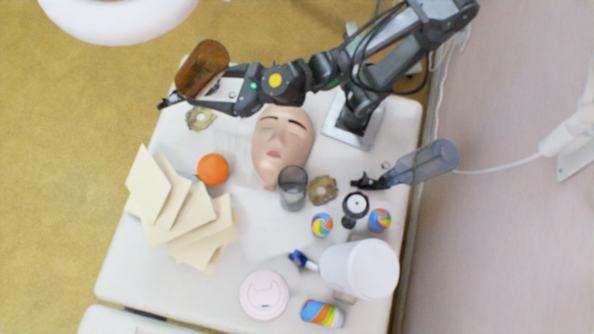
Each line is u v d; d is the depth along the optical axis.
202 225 1.057
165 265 1.089
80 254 1.743
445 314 1.127
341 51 0.889
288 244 1.104
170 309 1.055
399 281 1.697
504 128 1.011
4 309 1.675
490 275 0.903
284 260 1.090
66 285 1.703
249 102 0.949
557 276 0.660
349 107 1.119
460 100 1.464
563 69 0.790
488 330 0.854
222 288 1.069
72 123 1.938
